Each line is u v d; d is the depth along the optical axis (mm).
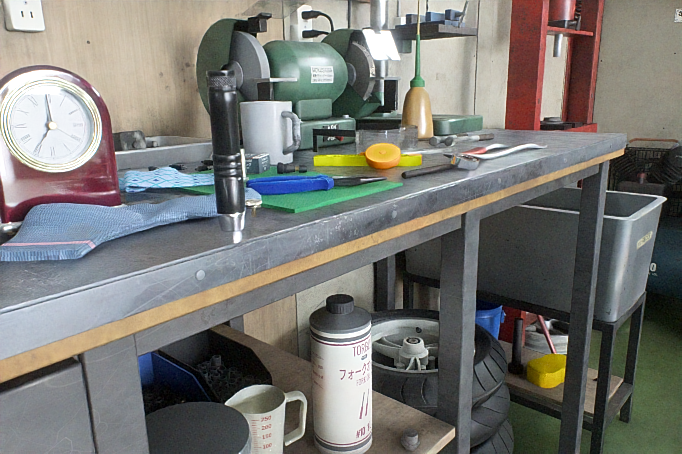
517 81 1700
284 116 813
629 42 2414
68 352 341
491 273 1483
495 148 968
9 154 446
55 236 425
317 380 758
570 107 2106
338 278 1541
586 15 2005
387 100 1152
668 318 2263
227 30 924
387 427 837
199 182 661
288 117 808
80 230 436
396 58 1581
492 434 1155
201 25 1098
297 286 532
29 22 848
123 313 362
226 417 667
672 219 2284
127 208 505
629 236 1242
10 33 856
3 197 449
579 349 1275
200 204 514
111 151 500
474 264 788
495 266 1469
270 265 453
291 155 851
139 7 1000
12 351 315
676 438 1518
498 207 835
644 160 2371
